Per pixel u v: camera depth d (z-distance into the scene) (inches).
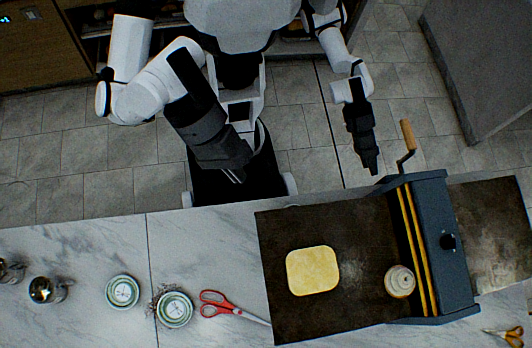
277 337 31.01
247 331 35.28
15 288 33.91
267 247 33.61
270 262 33.18
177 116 21.19
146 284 35.80
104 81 27.26
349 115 37.88
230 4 26.73
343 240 34.51
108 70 27.37
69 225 36.86
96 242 36.62
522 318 38.02
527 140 89.10
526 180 84.68
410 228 35.55
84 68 73.12
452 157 84.16
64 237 36.38
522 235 36.72
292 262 32.91
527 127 90.66
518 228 36.96
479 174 43.93
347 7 73.38
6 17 53.21
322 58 89.37
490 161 85.16
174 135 78.80
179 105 21.12
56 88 80.00
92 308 34.35
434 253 30.85
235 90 45.74
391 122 85.43
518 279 34.92
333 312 32.18
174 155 77.29
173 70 19.18
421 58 93.68
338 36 38.67
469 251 35.47
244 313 35.56
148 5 28.69
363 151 38.30
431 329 36.85
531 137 89.67
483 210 37.22
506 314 38.05
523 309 38.41
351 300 32.68
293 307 32.02
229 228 38.59
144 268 36.31
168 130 79.06
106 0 56.40
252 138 50.77
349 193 41.20
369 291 33.10
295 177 78.29
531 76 61.02
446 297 29.60
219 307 35.42
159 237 37.53
